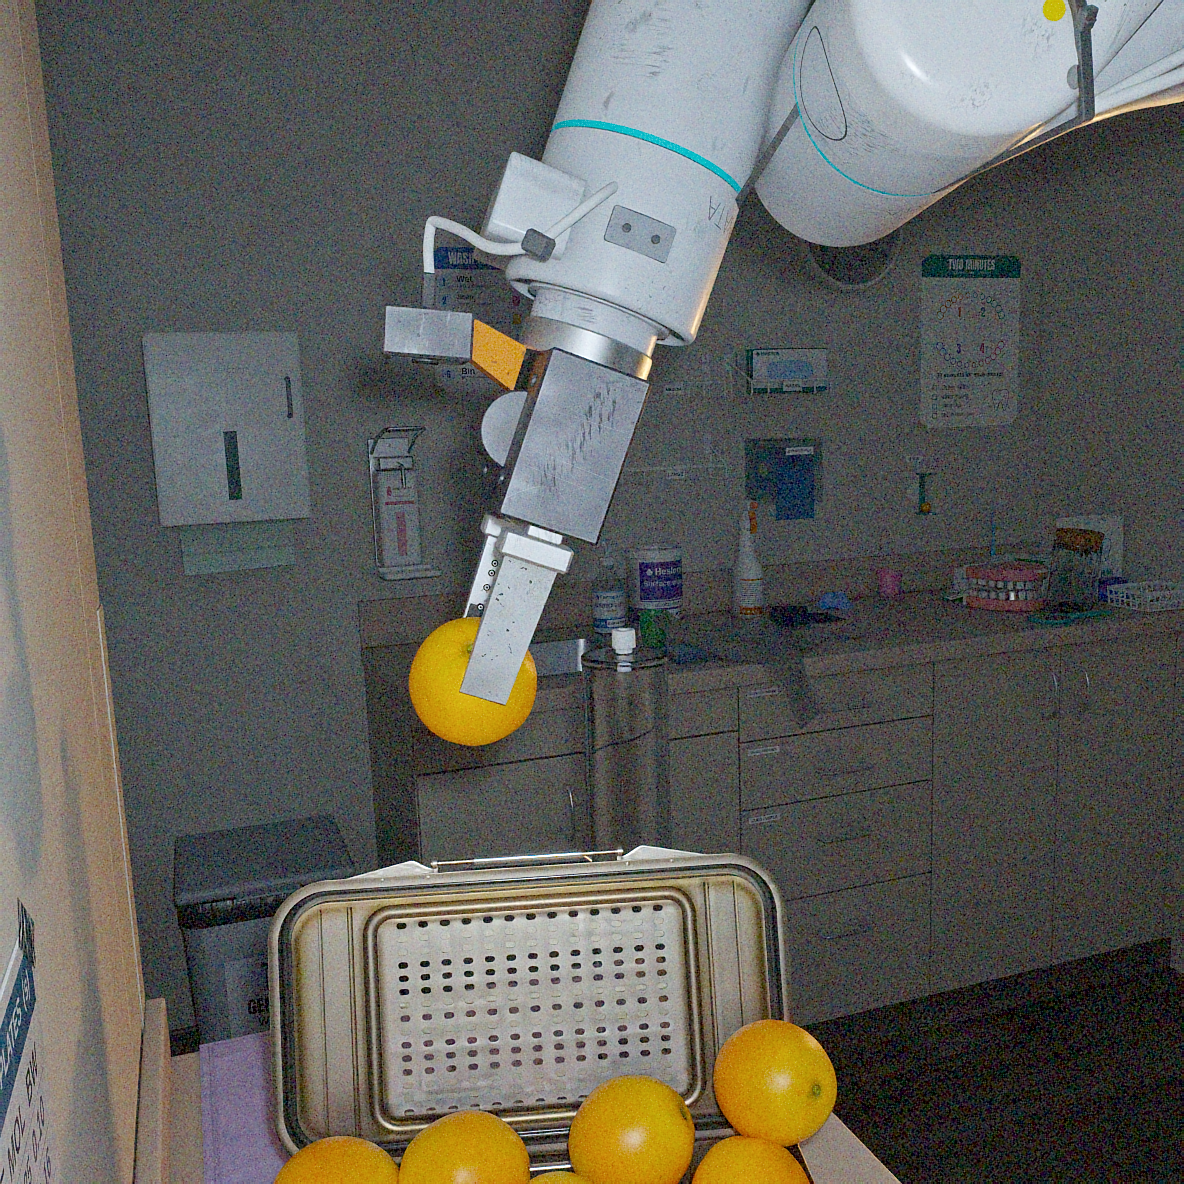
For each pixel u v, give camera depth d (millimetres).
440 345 518
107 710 789
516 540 504
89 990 540
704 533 2632
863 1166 715
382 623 2381
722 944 653
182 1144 764
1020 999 2517
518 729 1964
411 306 514
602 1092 603
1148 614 2420
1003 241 2803
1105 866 2482
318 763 2396
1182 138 2434
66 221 2093
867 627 2394
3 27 562
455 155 2318
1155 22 400
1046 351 2868
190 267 2176
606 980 646
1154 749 2484
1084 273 2726
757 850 2166
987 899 2380
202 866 2056
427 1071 838
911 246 2715
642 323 527
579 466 495
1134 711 2448
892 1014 2399
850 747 2207
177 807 2309
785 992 651
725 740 2108
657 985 648
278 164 2205
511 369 535
